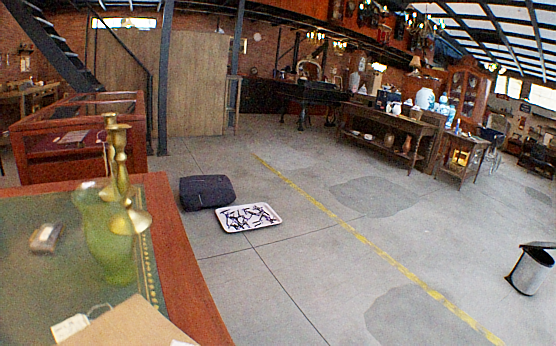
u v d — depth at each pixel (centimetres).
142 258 37.4
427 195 274.0
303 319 111.2
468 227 208.1
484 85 404.3
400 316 113.3
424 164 347.6
